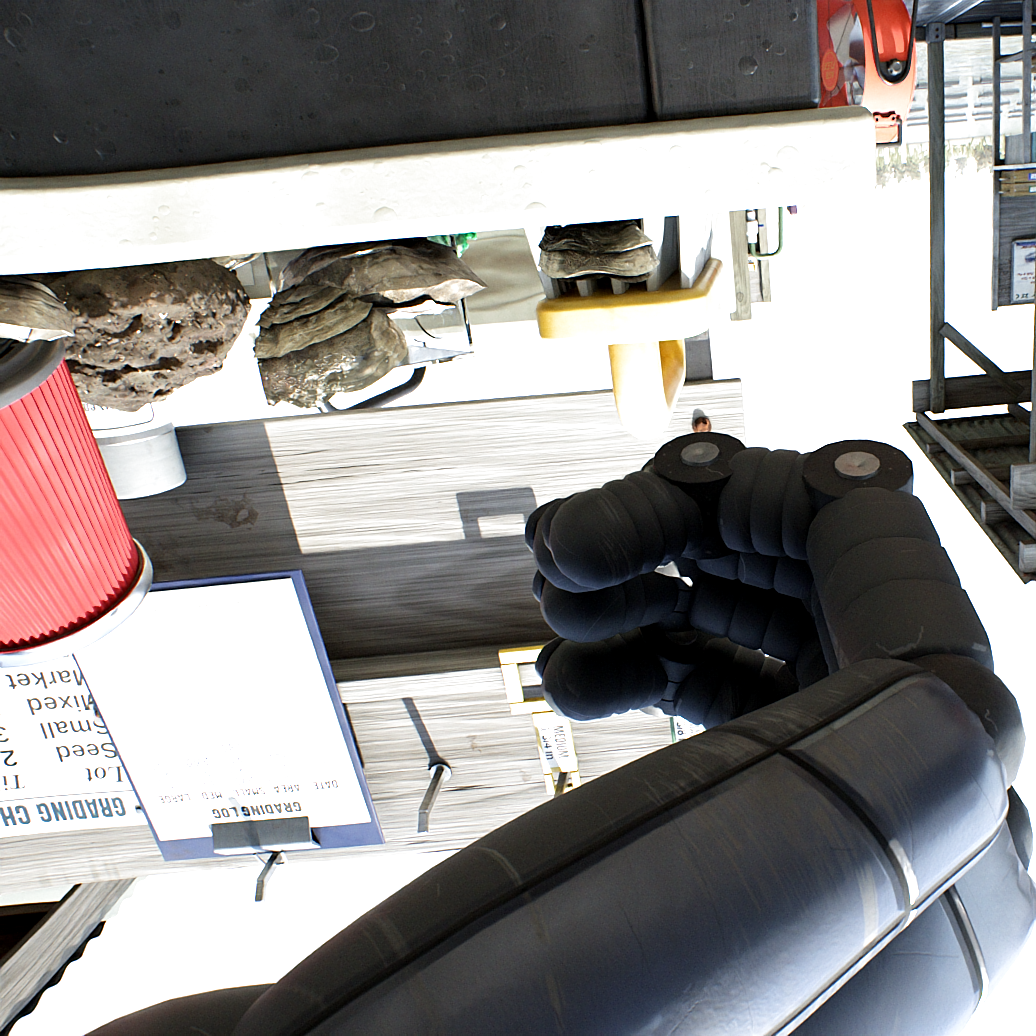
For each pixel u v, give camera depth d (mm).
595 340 318
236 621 840
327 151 225
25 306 260
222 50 216
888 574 98
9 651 349
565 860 65
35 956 2476
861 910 71
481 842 70
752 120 209
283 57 217
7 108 219
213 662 857
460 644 926
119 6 213
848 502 109
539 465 870
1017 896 92
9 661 351
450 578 903
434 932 61
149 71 217
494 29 218
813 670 142
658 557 117
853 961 72
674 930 64
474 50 219
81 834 981
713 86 219
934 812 75
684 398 855
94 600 360
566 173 210
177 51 216
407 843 1000
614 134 208
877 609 94
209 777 912
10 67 217
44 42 215
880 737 77
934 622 91
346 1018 57
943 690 81
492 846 68
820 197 215
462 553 895
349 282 293
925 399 6732
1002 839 92
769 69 218
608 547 113
